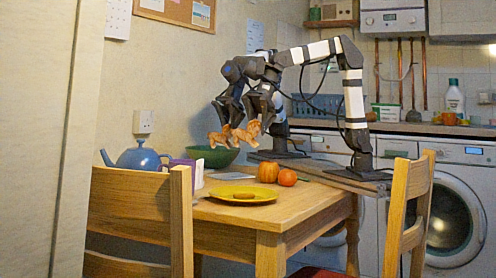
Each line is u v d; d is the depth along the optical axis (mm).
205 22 2294
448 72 3084
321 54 1640
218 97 1733
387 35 3158
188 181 973
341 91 3378
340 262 2611
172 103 2045
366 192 1473
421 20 2937
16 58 748
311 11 3475
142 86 1882
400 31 2983
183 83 2124
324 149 2763
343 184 1574
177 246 950
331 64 3417
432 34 2869
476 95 2986
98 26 894
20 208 738
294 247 1268
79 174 833
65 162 808
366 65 3332
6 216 716
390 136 2614
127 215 992
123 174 1013
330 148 2748
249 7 2732
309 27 3572
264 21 2895
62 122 817
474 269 2325
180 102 2095
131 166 1472
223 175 1744
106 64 1718
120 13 1759
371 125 2650
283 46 3114
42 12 795
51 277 772
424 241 1480
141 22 1900
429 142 2519
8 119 729
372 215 2581
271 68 1636
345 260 2601
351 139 1605
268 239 1146
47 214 780
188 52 2172
